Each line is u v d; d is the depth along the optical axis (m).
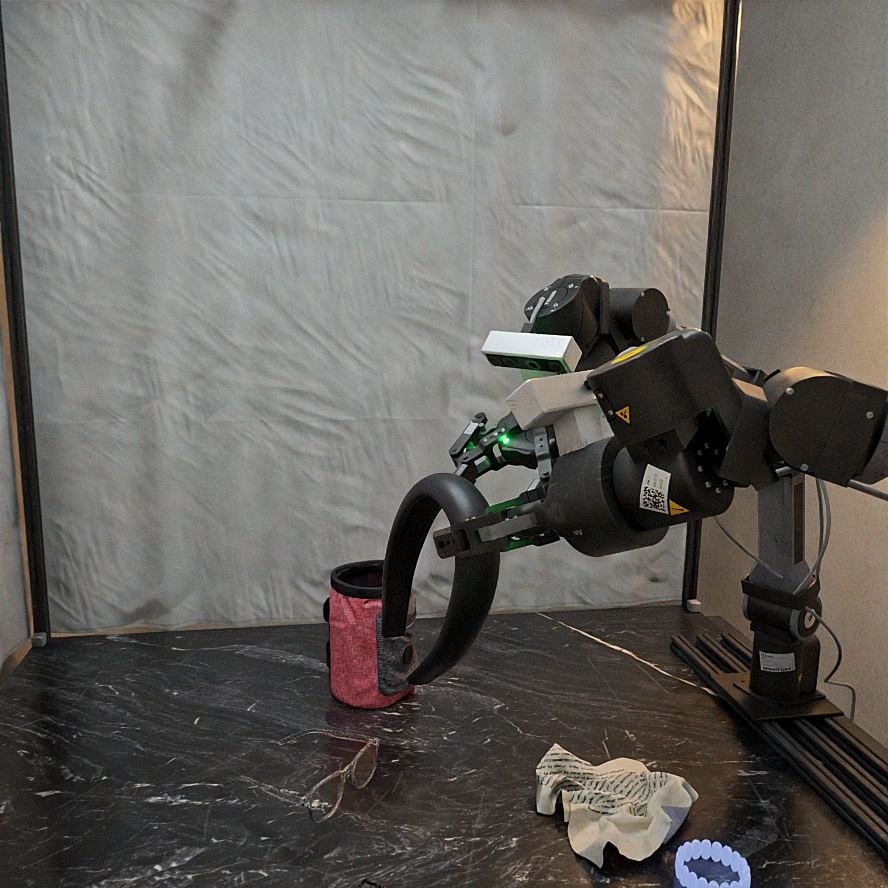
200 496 1.378
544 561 1.490
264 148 1.286
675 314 1.449
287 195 1.301
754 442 0.482
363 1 1.273
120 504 1.355
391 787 0.966
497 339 0.772
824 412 0.463
